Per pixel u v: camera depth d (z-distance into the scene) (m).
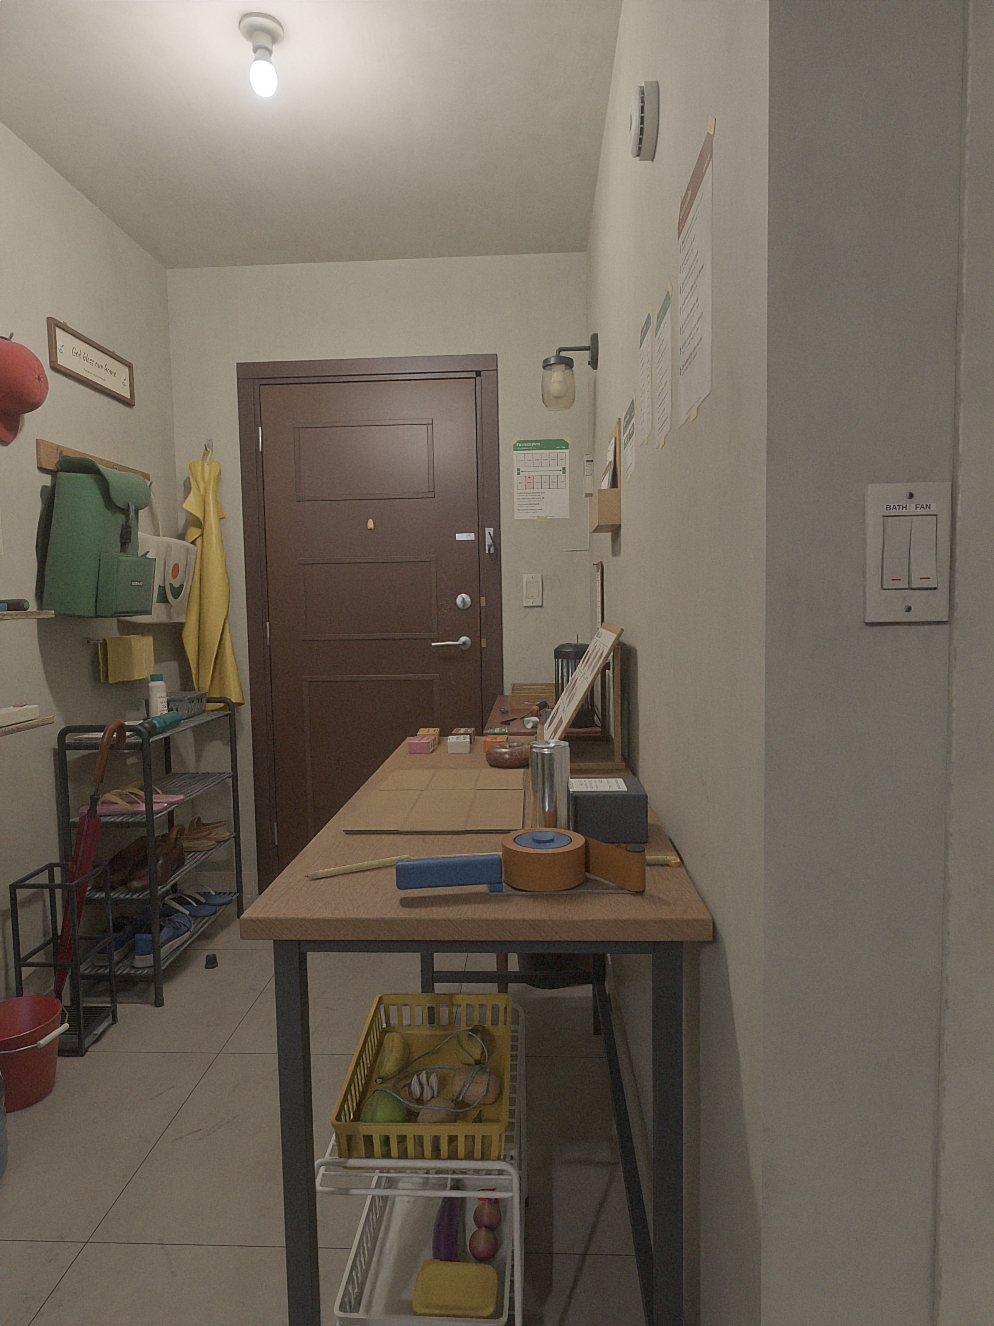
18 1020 1.955
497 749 1.698
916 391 0.680
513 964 2.495
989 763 0.689
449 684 3.042
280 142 2.176
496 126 2.121
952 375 0.678
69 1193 1.555
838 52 0.663
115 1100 1.845
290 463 3.010
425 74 1.906
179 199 2.471
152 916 2.251
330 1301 1.304
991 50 0.646
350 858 1.116
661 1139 0.938
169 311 2.990
